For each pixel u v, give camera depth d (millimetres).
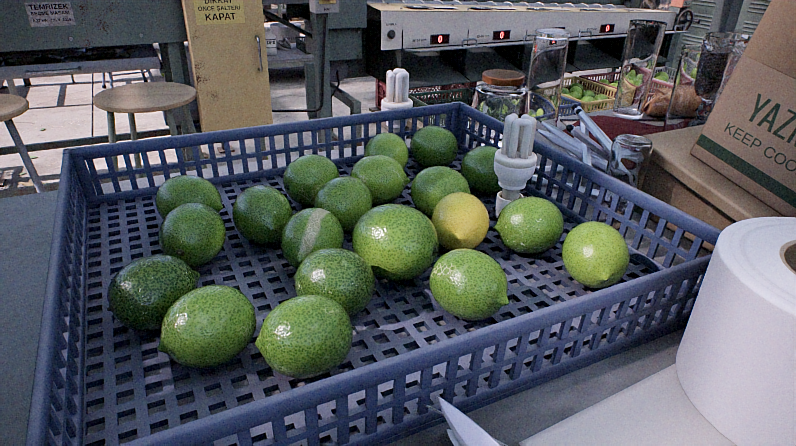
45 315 333
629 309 460
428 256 458
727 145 530
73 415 336
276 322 355
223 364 390
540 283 491
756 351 319
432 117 2288
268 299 459
